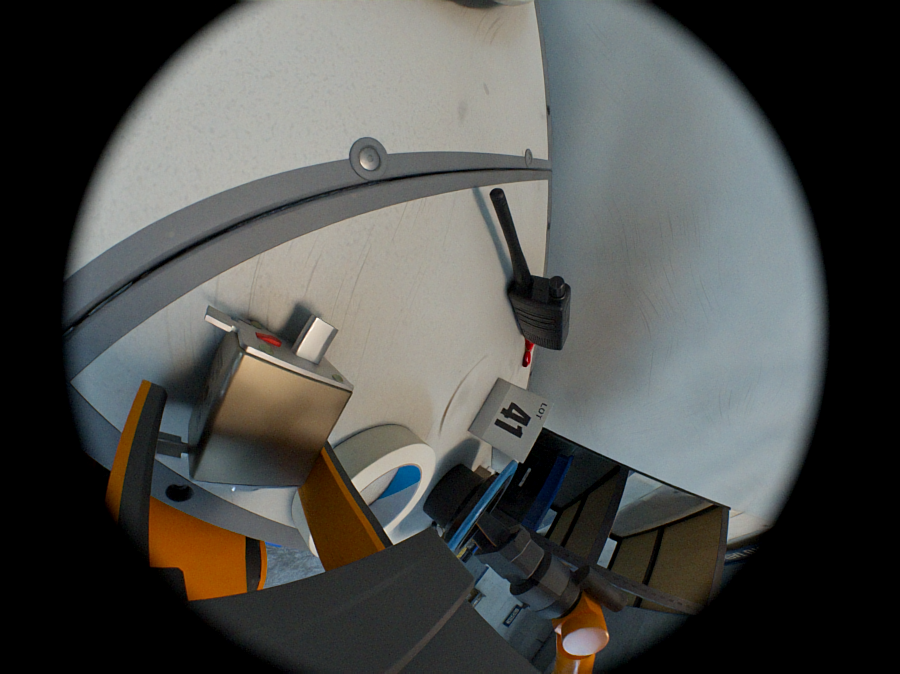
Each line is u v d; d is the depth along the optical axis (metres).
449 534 0.206
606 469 0.789
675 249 0.212
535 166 0.200
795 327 0.109
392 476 0.171
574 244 0.311
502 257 0.199
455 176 0.123
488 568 3.749
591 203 0.262
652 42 0.090
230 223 0.052
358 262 0.096
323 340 0.077
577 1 0.099
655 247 0.231
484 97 0.115
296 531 0.102
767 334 0.146
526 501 0.693
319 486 0.068
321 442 0.073
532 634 2.288
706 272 0.192
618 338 0.334
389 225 0.102
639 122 0.162
